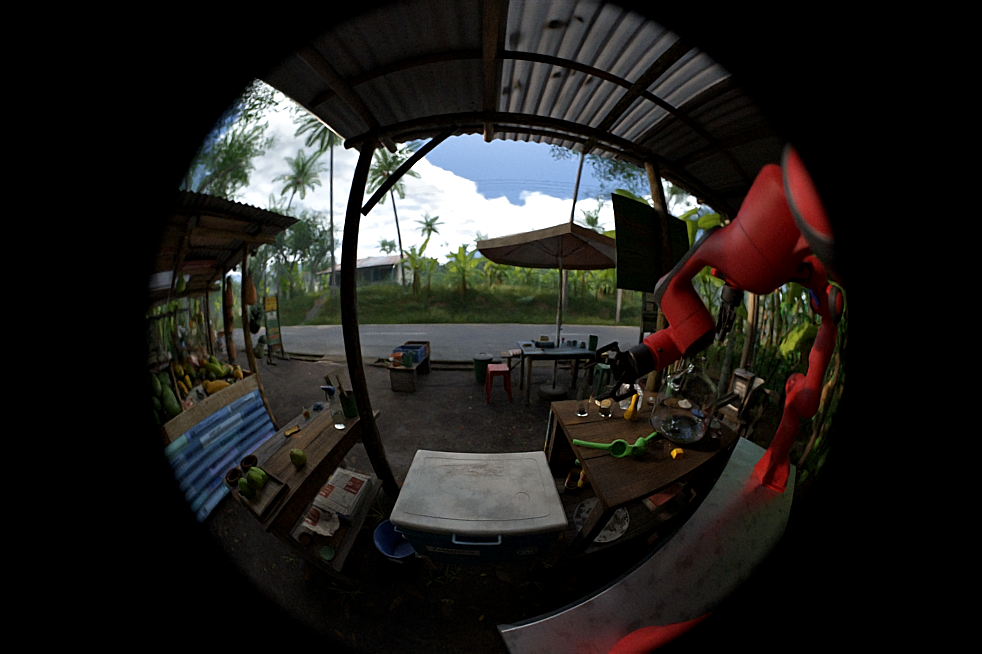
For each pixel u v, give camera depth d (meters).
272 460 0.392
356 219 0.681
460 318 10.269
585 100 0.465
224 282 0.805
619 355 0.430
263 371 2.550
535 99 0.532
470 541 0.433
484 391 2.928
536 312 11.378
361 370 0.822
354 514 0.658
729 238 0.122
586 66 0.231
